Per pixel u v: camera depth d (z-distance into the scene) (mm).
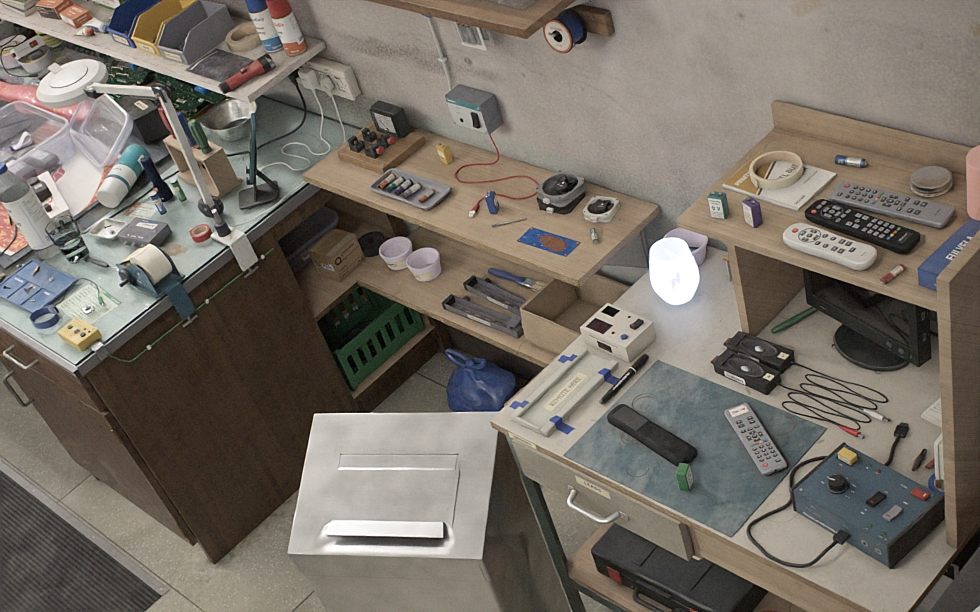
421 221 2897
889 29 2017
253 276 3243
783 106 2250
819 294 2362
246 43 3248
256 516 3545
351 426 2691
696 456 2287
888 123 2145
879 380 2303
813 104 2231
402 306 3680
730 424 2318
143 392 3135
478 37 2671
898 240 1984
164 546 3600
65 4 3690
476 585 2544
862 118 2176
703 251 2622
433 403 3725
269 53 3220
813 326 2438
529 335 3003
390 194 2971
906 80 2060
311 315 3424
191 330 3169
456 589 2571
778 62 2221
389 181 3016
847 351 2355
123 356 3058
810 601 2126
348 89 3212
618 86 2551
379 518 2575
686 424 2345
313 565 2619
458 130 3055
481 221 2836
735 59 2285
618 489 2300
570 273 2635
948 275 1654
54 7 3666
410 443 2629
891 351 2272
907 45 2014
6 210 3213
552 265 2668
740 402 2349
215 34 3313
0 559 3732
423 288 3303
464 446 2587
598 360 2515
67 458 3973
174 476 3294
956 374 1770
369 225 3662
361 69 3168
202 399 3269
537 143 2870
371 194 3019
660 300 2598
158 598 3466
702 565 2621
